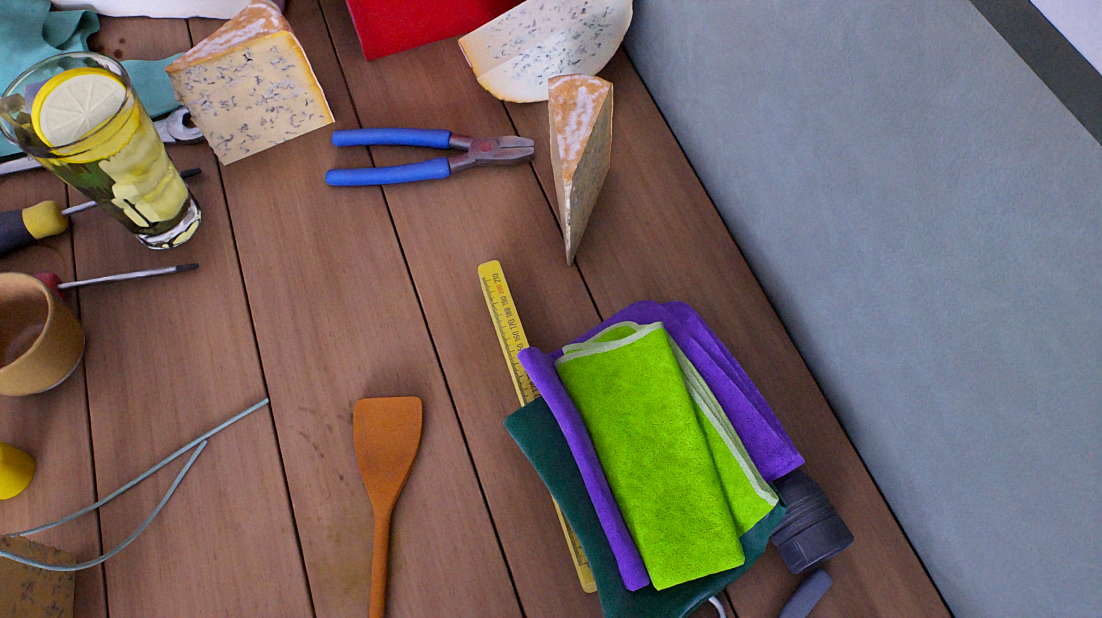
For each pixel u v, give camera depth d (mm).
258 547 509
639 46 673
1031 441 358
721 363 516
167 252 619
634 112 672
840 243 461
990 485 399
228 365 571
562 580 494
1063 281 308
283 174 652
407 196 637
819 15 405
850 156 421
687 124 627
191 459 535
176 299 598
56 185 653
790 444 482
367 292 596
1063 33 272
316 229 625
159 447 543
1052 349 326
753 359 561
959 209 352
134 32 735
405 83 695
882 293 436
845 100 408
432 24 698
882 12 357
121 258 617
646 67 673
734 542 462
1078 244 295
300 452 539
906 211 390
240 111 621
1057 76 279
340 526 514
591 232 616
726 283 591
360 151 660
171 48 724
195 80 579
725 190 598
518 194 635
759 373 556
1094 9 258
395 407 542
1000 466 386
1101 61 262
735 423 494
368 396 556
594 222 620
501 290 555
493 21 641
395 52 710
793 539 465
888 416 475
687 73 593
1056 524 361
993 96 311
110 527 519
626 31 691
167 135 666
